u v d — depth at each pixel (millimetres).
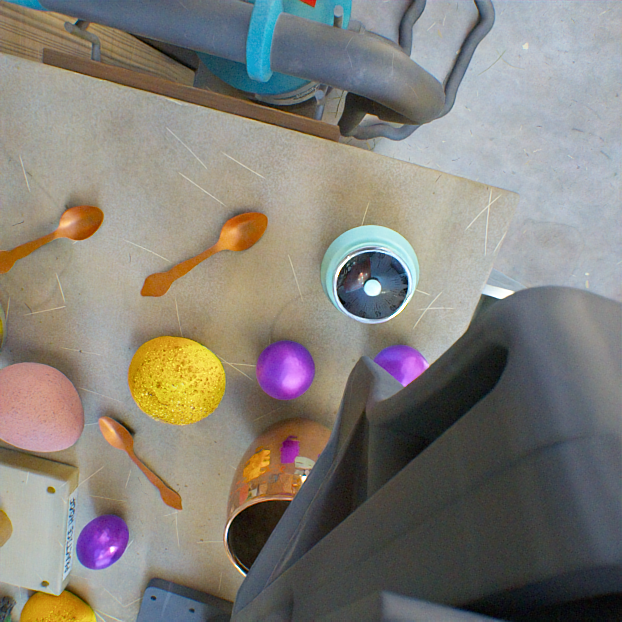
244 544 289
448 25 988
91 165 286
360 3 988
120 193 291
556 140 1048
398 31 1000
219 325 317
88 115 275
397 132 1043
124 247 303
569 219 1106
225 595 411
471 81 1022
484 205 274
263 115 299
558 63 994
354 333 310
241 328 316
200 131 273
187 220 293
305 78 278
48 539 380
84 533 359
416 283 283
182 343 306
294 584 51
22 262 313
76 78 269
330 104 1064
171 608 408
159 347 303
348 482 92
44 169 289
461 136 1063
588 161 1058
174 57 922
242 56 271
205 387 302
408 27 958
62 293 319
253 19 249
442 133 1065
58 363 340
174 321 319
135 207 293
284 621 64
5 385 293
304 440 287
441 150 1078
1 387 292
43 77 270
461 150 1074
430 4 977
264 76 275
